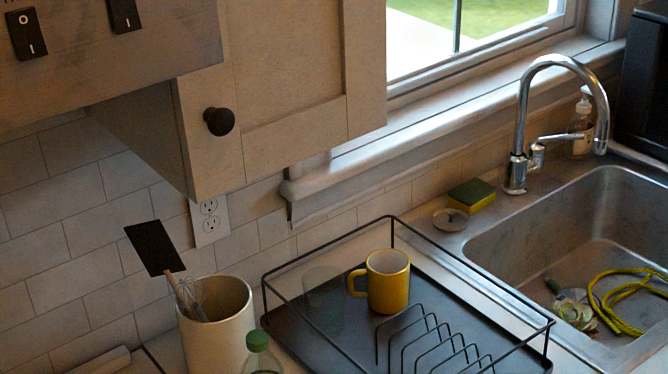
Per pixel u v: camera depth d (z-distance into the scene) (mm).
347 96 1018
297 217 1512
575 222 1855
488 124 1760
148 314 1385
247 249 1469
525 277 1806
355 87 1020
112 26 643
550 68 1822
